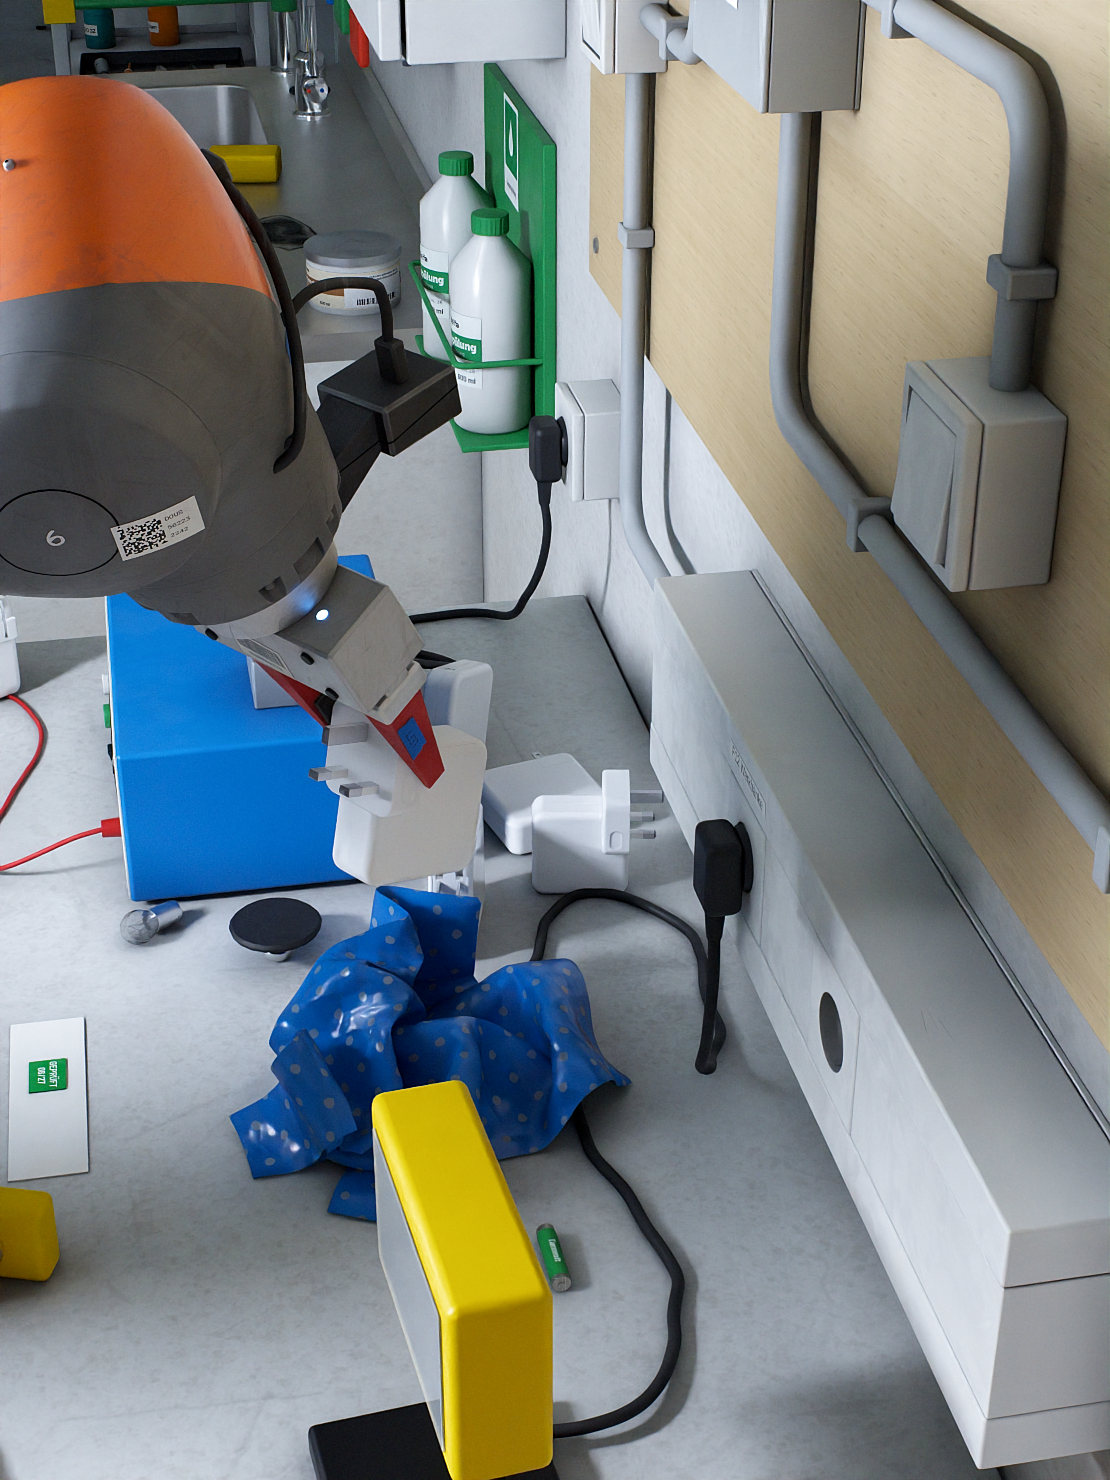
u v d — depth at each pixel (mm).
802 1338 1191
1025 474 881
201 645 1615
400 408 926
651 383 1646
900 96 1023
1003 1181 913
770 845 1189
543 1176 1303
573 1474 1111
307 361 2398
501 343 2005
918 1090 981
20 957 1491
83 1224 1267
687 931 1507
